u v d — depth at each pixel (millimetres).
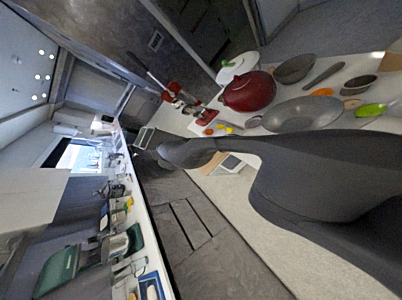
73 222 1109
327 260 841
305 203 95
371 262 75
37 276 764
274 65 655
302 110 486
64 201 1243
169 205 1213
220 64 2330
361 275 741
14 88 1370
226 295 707
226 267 858
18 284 712
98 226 1166
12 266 761
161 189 1354
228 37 2226
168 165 404
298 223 104
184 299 615
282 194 106
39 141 1906
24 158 1510
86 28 948
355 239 83
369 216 98
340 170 71
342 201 81
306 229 101
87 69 2847
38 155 1645
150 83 1472
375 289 700
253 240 1163
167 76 1476
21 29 1135
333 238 88
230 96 516
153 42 1169
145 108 3674
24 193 949
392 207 96
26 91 1613
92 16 917
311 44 1320
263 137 124
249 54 596
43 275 586
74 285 793
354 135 75
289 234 1007
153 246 796
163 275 669
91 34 982
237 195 1390
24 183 1017
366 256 76
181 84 1630
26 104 1742
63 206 1196
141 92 3266
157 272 696
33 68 1554
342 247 85
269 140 112
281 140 103
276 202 113
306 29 1404
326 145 77
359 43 1056
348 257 84
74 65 2710
